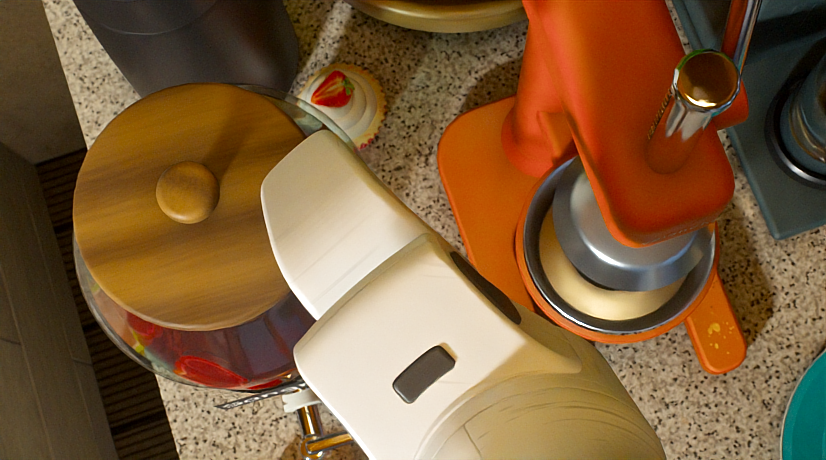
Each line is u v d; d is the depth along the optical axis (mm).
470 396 441
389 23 1075
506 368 442
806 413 985
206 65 900
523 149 990
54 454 1657
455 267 437
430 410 444
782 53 1037
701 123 545
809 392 985
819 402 989
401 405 444
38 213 1964
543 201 868
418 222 486
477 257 1010
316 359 442
